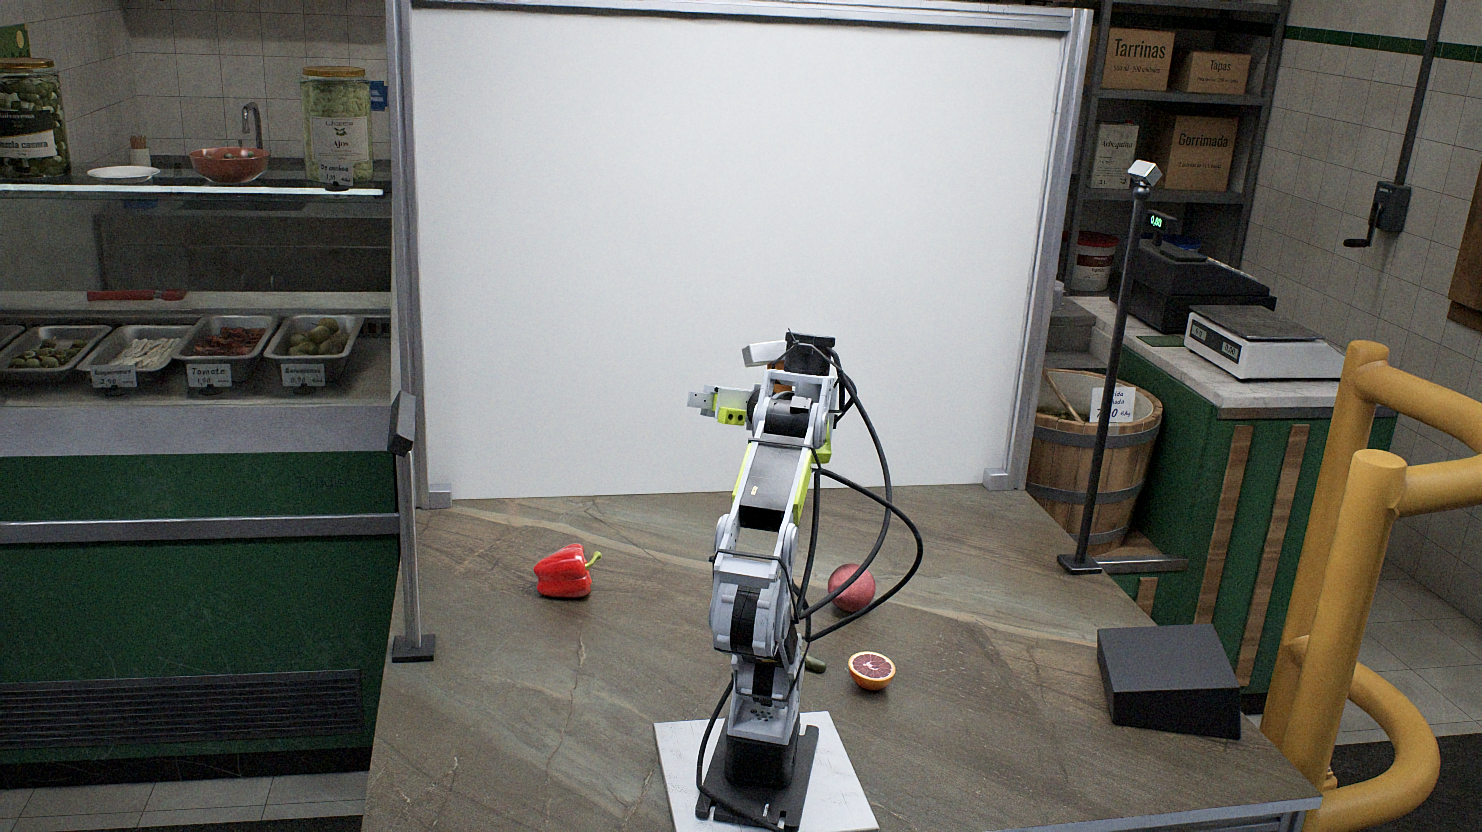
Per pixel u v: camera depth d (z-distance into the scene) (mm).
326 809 2554
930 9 2087
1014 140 2235
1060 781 1569
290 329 2708
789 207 2198
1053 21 2137
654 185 2137
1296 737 2028
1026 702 1739
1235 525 2794
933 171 2226
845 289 2276
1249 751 1651
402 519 1690
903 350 2344
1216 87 4574
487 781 1509
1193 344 2935
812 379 1421
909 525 1426
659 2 1989
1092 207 5027
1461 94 3622
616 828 1440
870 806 1504
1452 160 3665
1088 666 1839
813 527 1355
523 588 1974
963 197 2256
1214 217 4967
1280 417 2702
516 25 1996
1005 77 2188
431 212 2079
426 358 2169
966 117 2201
